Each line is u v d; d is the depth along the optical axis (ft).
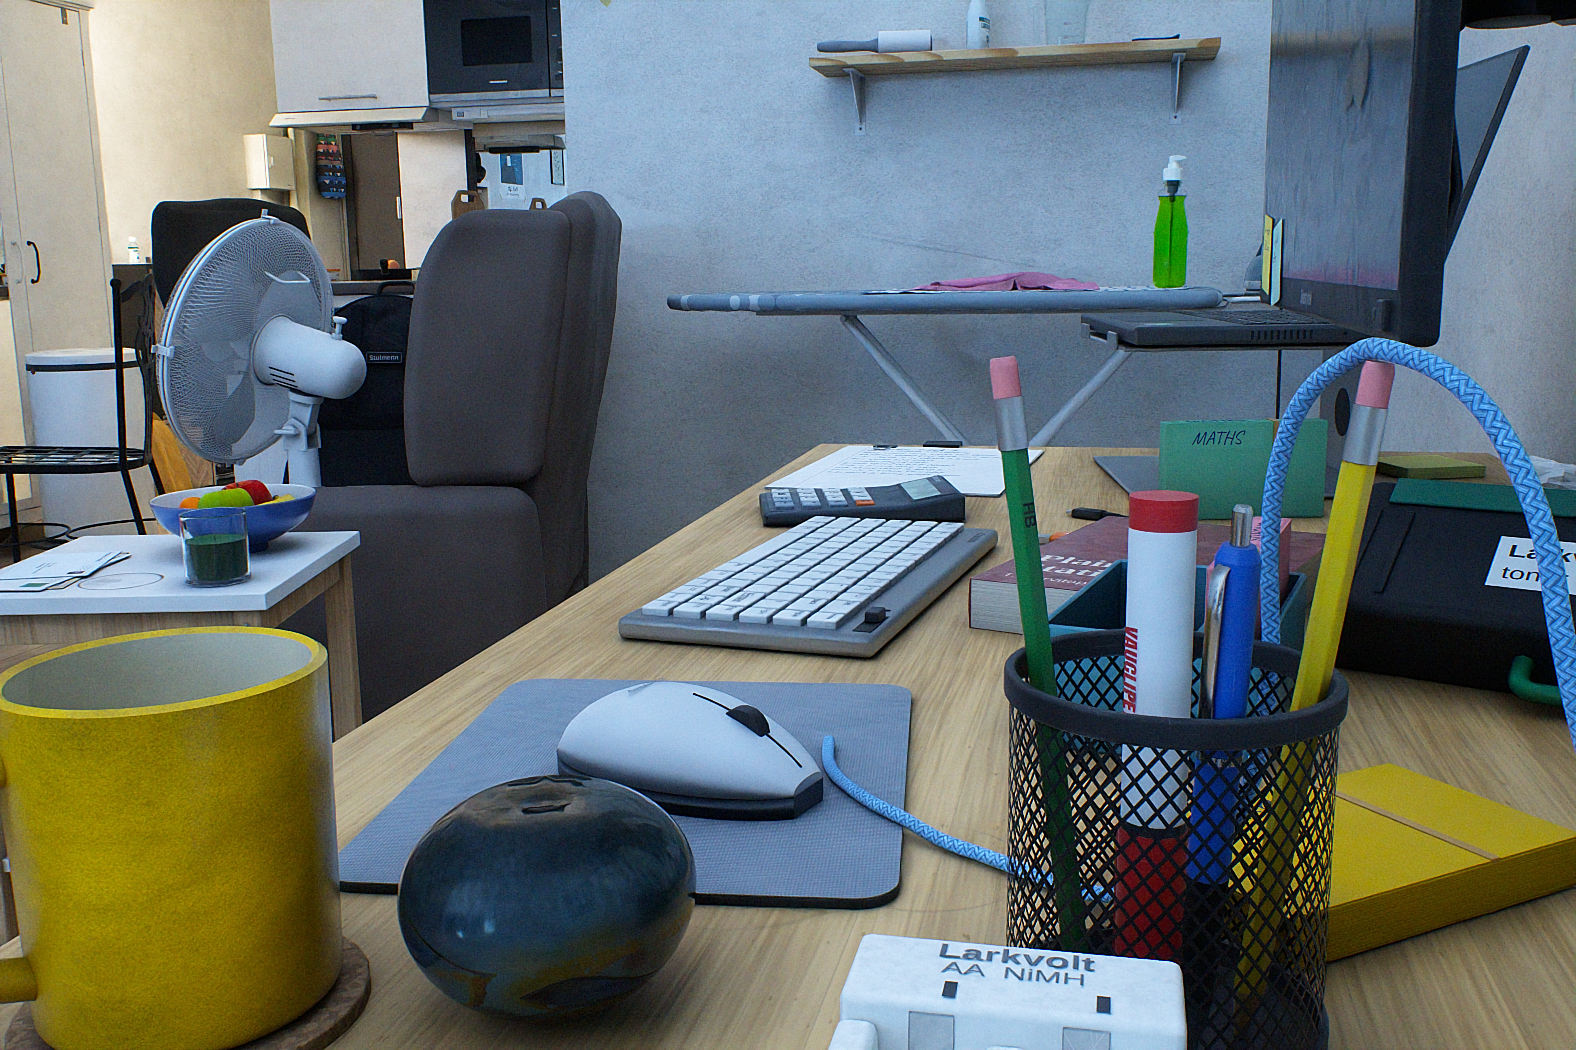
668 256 9.977
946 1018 0.814
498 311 7.689
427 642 7.848
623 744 1.703
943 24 9.283
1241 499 3.583
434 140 18.644
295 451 8.297
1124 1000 0.814
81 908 1.119
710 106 9.723
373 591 7.792
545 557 8.238
